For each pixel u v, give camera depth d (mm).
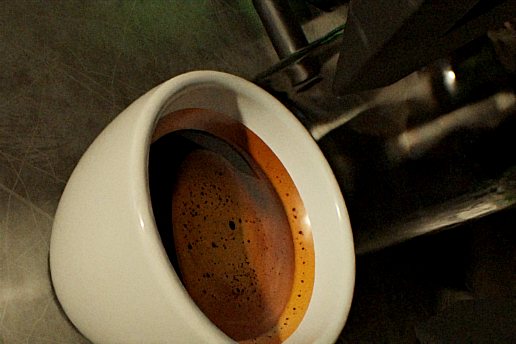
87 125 178
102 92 183
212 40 215
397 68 62
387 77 65
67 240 131
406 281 253
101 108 182
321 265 143
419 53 58
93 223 119
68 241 130
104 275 120
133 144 111
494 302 67
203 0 218
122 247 113
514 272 209
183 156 135
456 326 66
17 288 158
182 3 211
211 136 140
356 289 230
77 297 134
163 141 132
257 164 146
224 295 133
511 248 204
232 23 224
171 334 115
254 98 132
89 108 179
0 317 155
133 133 112
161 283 109
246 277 137
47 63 175
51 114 172
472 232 224
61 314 163
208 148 139
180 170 133
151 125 113
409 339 247
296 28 216
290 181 146
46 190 167
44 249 164
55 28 179
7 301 156
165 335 116
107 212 115
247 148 145
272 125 139
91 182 121
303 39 216
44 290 162
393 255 251
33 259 162
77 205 126
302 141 138
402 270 253
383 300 240
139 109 115
